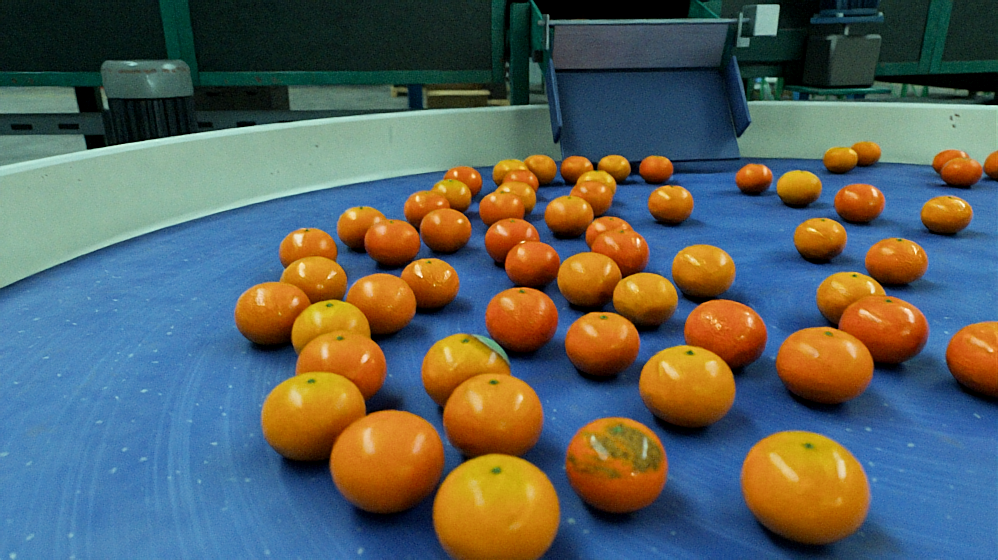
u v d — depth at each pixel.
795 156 1.661
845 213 1.096
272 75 1.685
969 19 1.869
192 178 1.166
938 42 1.874
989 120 1.514
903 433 0.535
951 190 1.321
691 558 0.409
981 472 0.489
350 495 0.427
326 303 0.637
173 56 1.644
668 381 0.518
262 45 1.665
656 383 0.524
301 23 1.660
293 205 1.242
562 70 1.542
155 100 1.425
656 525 0.436
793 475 0.401
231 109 6.004
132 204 1.065
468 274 0.886
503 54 1.738
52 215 0.944
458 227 0.947
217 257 0.958
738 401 0.581
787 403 0.578
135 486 0.478
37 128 1.734
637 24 1.492
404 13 1.682
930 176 1.446
